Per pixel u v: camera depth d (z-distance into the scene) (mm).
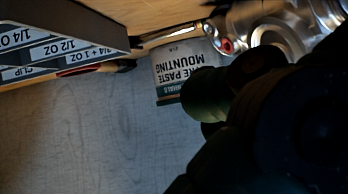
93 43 300
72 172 809
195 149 763
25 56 349
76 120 802
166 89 637
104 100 790
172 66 626
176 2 355
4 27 264
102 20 335
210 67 104
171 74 628
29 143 823
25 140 824
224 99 92
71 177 810
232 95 91
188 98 98
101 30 326
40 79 754
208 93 94
